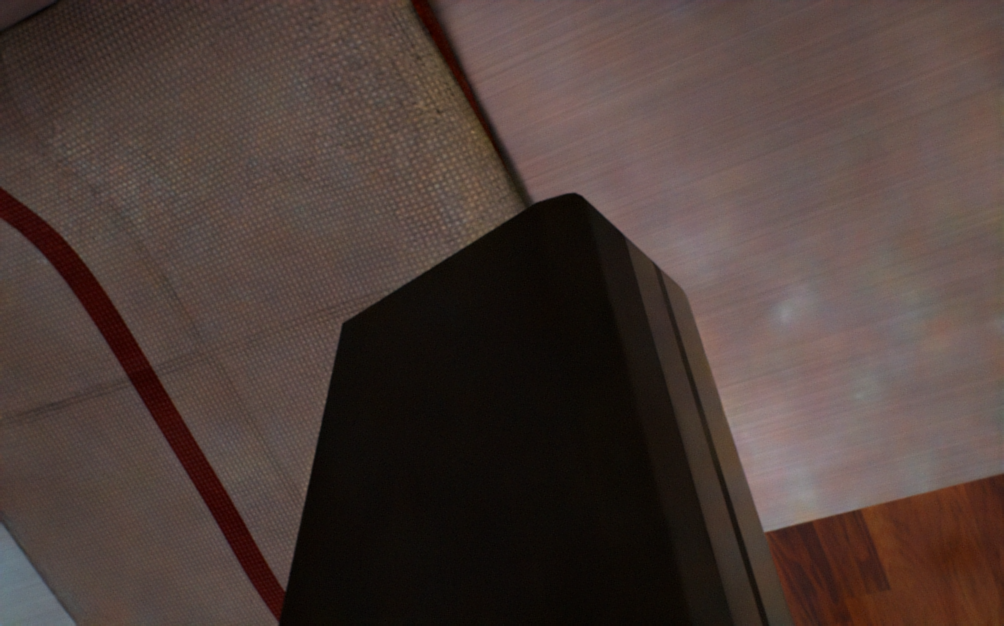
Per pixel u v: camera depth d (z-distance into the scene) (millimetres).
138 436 297
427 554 50
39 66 238
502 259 59
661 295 62
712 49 225
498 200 245
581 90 234
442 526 51
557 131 240
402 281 258
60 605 344
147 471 302
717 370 262
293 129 240
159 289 272
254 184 251
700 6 222
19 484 310
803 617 1433
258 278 265
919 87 222
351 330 66
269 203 254
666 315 60
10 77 240
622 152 239
